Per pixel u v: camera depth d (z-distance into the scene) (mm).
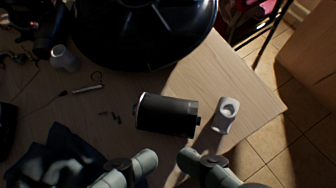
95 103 438
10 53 496
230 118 348
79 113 432
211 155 111
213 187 89
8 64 503
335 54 884
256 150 1069
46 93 459
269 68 1248
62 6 496
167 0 426
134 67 406
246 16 815
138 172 108
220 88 426
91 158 389
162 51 394
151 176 370
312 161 1021
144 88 442
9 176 382
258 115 396
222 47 465
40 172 367
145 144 394
